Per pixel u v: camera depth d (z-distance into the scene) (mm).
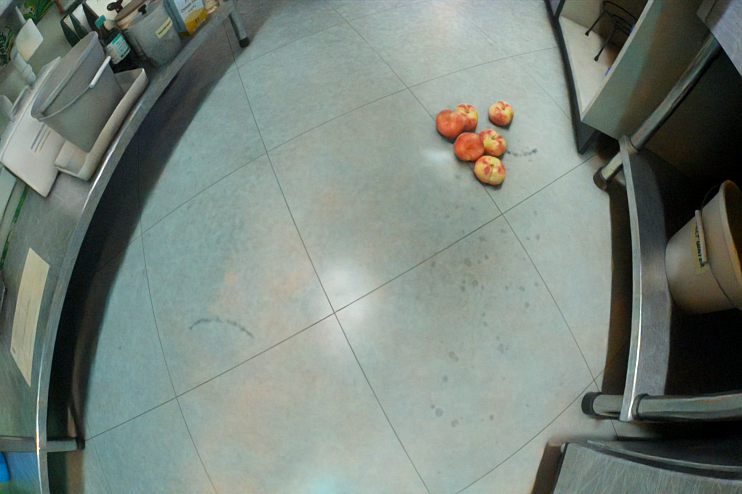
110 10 418
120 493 386
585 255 580
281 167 655
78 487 356
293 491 438
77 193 438
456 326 540
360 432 480
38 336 327
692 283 327
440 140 674
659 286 396
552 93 744
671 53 307
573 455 311
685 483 112
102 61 378
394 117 697
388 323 543
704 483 89
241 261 583
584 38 696
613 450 282
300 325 542
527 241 592
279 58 793
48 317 343
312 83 745
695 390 322
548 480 431
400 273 573
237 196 633
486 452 461
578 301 548
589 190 635
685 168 503
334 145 671
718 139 363
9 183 376
